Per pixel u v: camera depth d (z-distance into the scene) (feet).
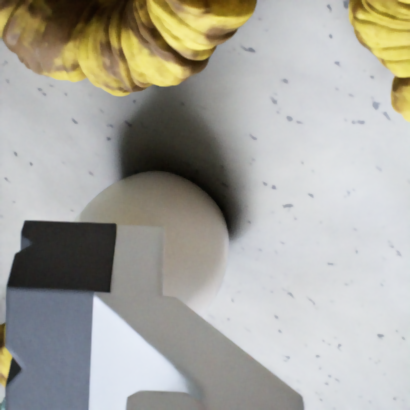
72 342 0.344
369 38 0.818
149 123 1.119
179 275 1.074
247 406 0.281
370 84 0.948
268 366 1.328
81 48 0.981
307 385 1.317
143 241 0.368
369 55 0.926
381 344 1.194
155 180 1.124
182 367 0.296
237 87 1.025
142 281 0.343
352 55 0.935
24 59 1.026
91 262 0.353
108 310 0.328
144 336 0.311
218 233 1.123
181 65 0.943
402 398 1.245
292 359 1.293
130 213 1.084
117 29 0.953
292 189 1.087
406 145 0.977
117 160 1.186
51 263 0.350
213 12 0.885
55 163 1.243
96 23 0.974
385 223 1.059
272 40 0.965
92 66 0.983
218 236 1.122
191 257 1.084
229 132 1.073
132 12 0.939
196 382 0.289
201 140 1.100
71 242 0.364
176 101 1.077
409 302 1.123
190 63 0.951
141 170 1.179
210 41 0.908
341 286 1.157
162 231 0.376
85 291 0.336
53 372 0.348
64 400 0.353
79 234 0.370
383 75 0.934
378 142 0.990
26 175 1.286
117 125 1.145
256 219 1.146
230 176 1.118
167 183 1.122
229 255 1.210
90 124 1.165
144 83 0.986
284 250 1.159
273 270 1.192
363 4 0.816
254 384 0.290
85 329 0.342
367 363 1.230
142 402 0.279
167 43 0.930
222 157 1.103
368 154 1.006
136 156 1.166
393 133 0.974
